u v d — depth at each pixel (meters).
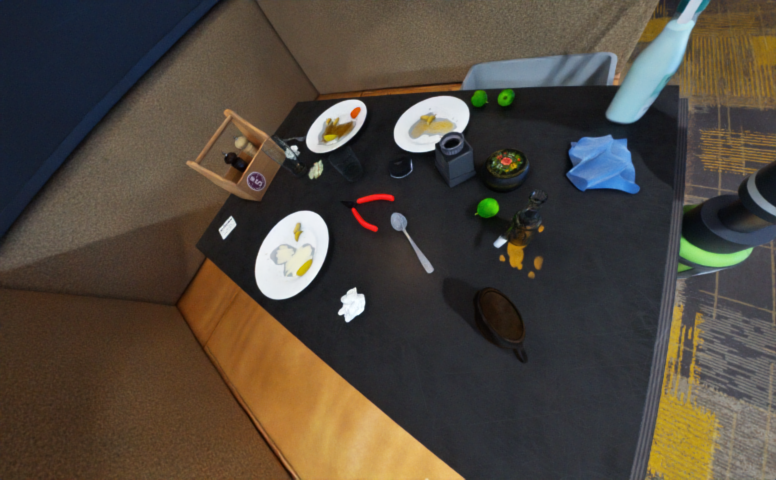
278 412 0.761
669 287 0.321
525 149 0.482
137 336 0.863
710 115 0.965
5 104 0.677
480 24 0.819
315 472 0.637
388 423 0.622
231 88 1.176
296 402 0.753
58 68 0.750
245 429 0.722
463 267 0.430
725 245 0.357
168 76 0.958
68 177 0.804
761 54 0.970
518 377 0.329
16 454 0.380
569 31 0.719
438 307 0.417
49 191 0.773
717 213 0.367
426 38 0.955
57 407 0.493
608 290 0.328
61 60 0.750
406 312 0.437
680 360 0.712
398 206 0.554
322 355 0.468
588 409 0.285
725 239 0.350
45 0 0.674
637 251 0.332
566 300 0.344
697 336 0.717
